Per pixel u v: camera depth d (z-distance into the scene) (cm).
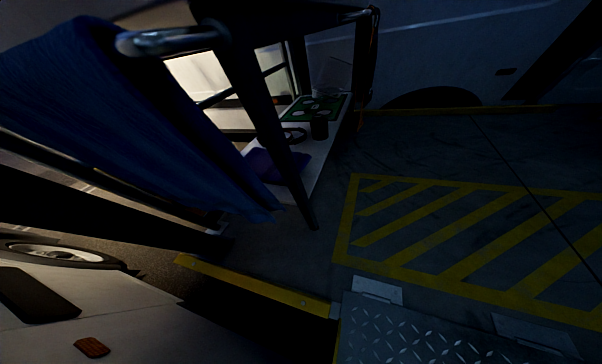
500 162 83.9
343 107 99.0
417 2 87.8
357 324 46.7
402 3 89.4
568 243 54.2
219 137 18.8
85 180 37.1
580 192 66.2
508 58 97.0
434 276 52.8
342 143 118.3
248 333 66.5
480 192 72.8
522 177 75.4
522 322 42.7
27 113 18.8
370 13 41.4
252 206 32.9
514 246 55.8
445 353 40.5
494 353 39.5
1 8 14.9
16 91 15.0
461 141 100.6
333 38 109.9
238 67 16.0
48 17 14.6
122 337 45.3
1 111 19.5
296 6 23.1
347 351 43.2
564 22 81.2
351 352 42.9
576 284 46.7
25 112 18.7
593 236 54.6
